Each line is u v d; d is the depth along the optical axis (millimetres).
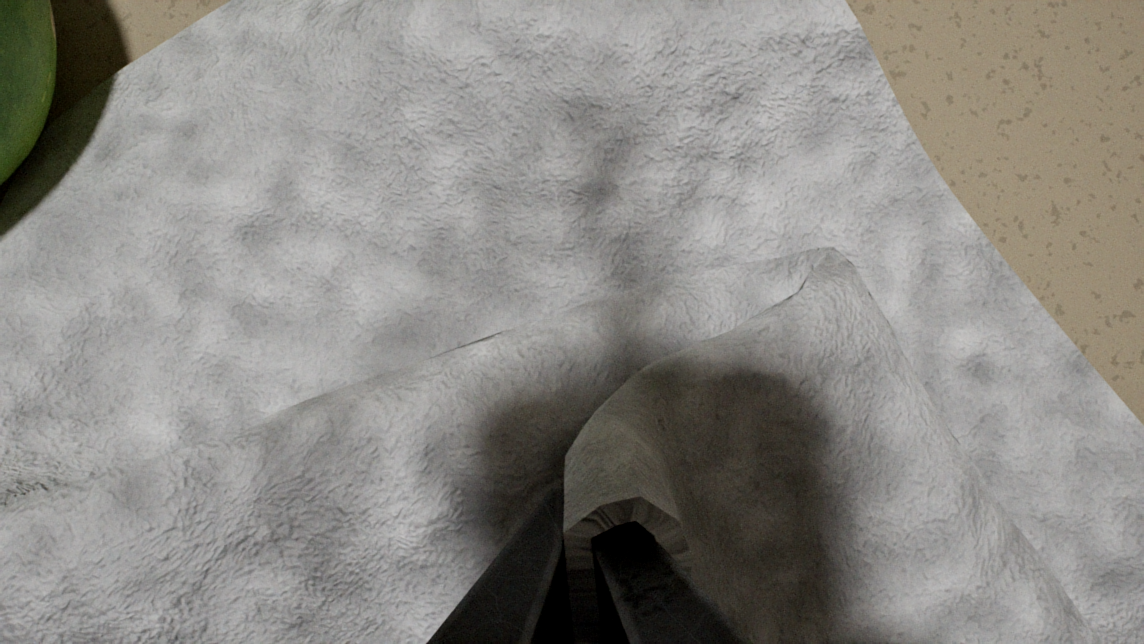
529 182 126
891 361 112
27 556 98
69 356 123
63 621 100
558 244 127
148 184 128
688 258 129
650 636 70
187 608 104
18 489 111
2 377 121
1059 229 133
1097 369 130
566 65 121
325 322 128
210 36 133
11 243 125
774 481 108
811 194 129
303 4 129
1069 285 132
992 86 136
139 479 101
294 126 127
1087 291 131
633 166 126
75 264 125
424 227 127
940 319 128
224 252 127
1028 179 134
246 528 104
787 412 107
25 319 122
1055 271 132
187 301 126
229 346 127
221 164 128
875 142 129
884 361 111
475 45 122
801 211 129
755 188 128
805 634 108
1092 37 136
